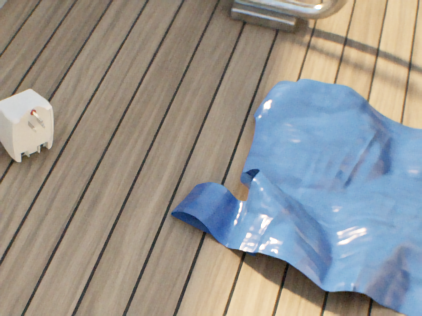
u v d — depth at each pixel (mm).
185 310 1002
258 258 1056
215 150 1173
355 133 1166
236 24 1362
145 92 1242
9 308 990
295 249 998
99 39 1317
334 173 1136
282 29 1354
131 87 1247
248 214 1047
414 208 1096
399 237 1030
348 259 1028
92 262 1039
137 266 1039
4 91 1229
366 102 1203
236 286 1027
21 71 1259
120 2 1384
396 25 1392
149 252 1055
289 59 1312
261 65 1298
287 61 1308
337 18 1391
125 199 1108
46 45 1303
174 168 1147
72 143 1167
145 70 1275
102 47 1305
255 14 1350
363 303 1021
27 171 1130
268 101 1202
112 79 1257
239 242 1036
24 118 1089
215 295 1018
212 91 1251
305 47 1334
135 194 1113
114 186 1120
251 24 1364
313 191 1128
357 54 1332
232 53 1314
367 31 1375
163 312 998
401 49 1349
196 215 1062
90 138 1175
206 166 1152
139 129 1191
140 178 1132
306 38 1350
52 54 1288
